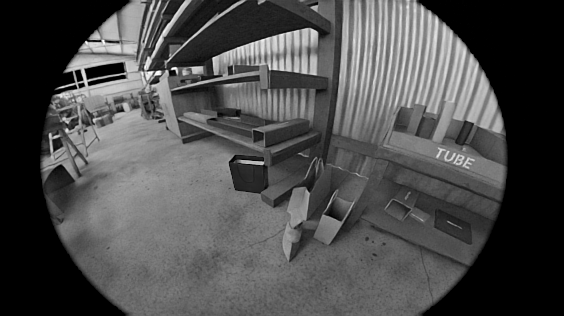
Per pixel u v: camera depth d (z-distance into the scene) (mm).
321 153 1006
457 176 261
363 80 779
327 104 822
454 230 394
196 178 1081
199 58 1285
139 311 268
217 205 835
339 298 372
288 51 1011
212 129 1027
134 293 325
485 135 310
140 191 906
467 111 453
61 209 599
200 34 656
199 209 799
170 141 1856
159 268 452
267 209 815
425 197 625
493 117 358
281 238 642
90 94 6800
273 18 532
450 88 476
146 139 2007
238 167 844
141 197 850
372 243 573
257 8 429
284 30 696
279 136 752
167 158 1390
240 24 587
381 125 839
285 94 1234
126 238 551
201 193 928
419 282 352
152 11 1140
